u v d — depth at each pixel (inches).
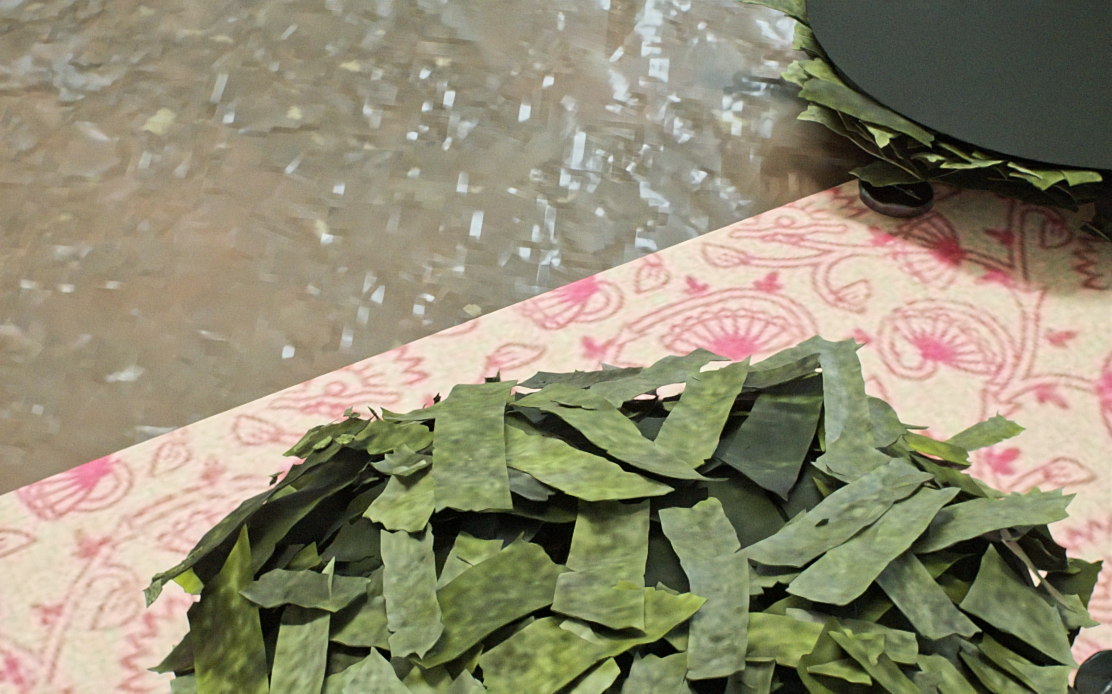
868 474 11.32
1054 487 14.33
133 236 16.17
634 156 17.20
